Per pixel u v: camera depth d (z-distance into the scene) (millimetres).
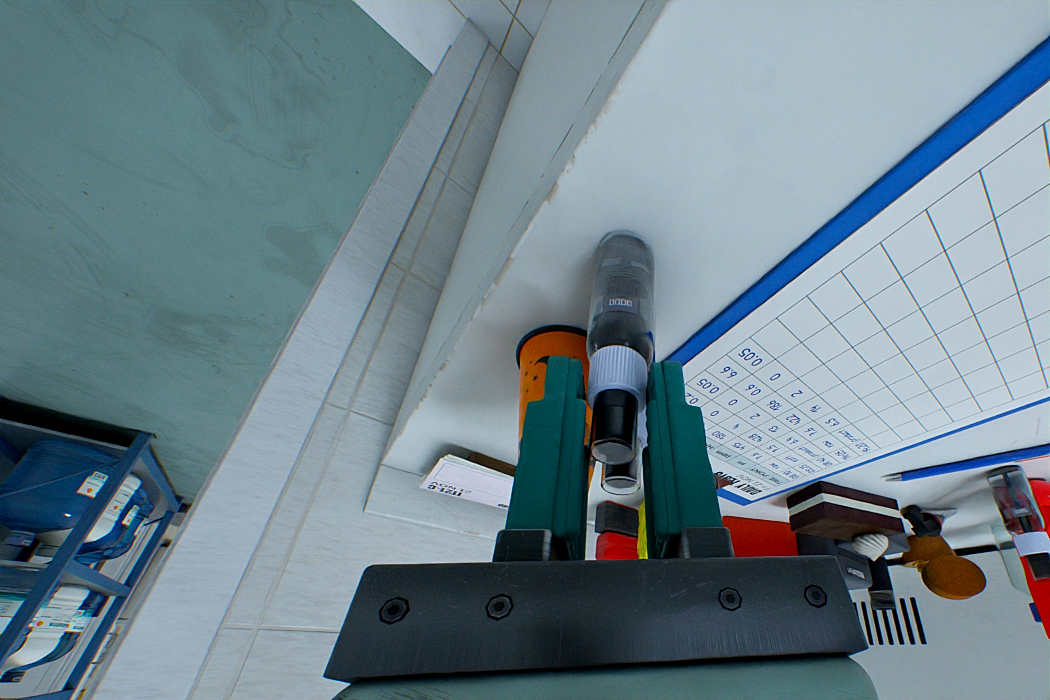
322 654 309
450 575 70
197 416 1797
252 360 1449
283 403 334
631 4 142
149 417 1809
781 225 161
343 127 805
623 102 126
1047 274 175
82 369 1506
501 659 63
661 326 211
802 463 347
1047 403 269
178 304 1220
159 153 851
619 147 137
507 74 702
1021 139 130
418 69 724
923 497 426
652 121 130
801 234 164
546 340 211
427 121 535
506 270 181
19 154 856
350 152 845
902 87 122
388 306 427
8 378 1561
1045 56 113
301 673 298
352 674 59
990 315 197
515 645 64
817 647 69
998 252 166
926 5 107
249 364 1469
